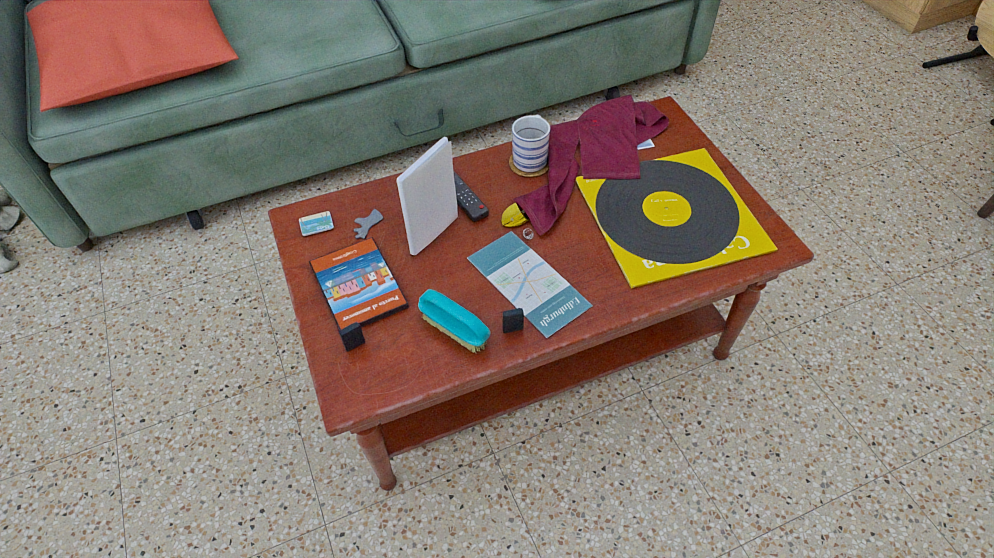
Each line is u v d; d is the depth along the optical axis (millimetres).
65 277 1898
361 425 1153
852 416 1606
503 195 1458
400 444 1442
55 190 1742
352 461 1555
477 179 1489
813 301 1811
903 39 2531
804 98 2333
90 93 1587
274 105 1776
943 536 1438
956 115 2263
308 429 1605
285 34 1835
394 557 1424
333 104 1849
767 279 1419
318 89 1793
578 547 1431
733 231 1373
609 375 1682
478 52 1917
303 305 1286
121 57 1599
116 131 1655
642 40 2138
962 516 1463
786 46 2519
